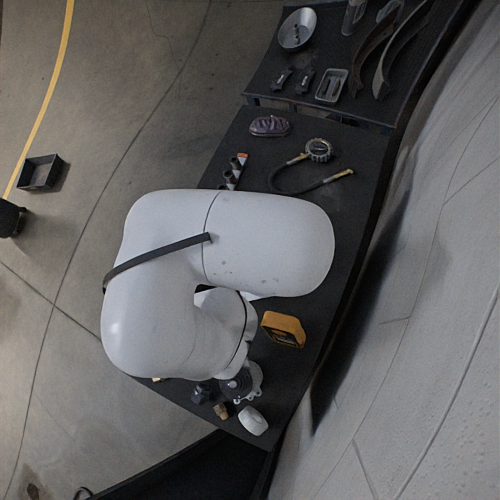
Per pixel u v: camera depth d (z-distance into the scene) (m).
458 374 0.173
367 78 0.784
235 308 0.323
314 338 0.613
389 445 0.238
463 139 0.368
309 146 0.615
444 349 0.214
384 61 0.742
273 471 1.021
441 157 0.439
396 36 0.718
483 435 0.126
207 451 1.089
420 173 0.581
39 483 2.121
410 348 0.309
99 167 2.134
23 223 2.417
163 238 0.195
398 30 0.712
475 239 0.219
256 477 1.028
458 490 0.126
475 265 0.204
